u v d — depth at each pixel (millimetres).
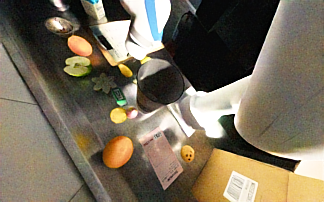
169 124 339
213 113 243
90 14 356
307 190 156
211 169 306
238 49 2068
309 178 165
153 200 255
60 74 268
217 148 381
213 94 228
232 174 255
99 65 315
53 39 290
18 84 155
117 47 355
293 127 63
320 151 65
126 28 398
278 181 191
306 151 71
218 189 246
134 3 159
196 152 343
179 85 179
